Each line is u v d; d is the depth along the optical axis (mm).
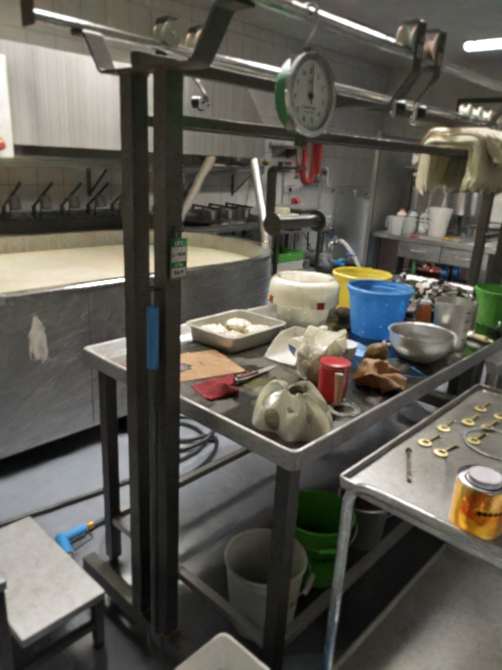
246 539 1887
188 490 2534
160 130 1160
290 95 1077
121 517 1987
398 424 3301
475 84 7264
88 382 2712
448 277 5393
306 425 1335
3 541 1826
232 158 6092
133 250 1317
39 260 3653
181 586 1967
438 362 1943
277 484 1326
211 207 5675
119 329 2768
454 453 1353
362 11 5167
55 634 1744
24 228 4568
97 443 2897
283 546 1357
